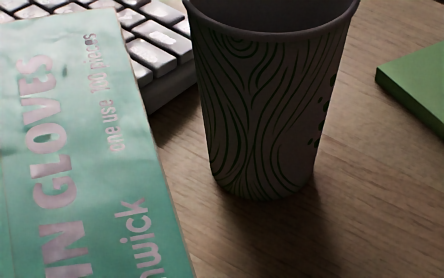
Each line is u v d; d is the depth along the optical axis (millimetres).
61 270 256
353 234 415
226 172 424
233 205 428
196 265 400
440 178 445
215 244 409
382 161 454
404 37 538
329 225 420
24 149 295
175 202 429
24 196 278
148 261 259
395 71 495
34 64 330
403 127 474
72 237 266
